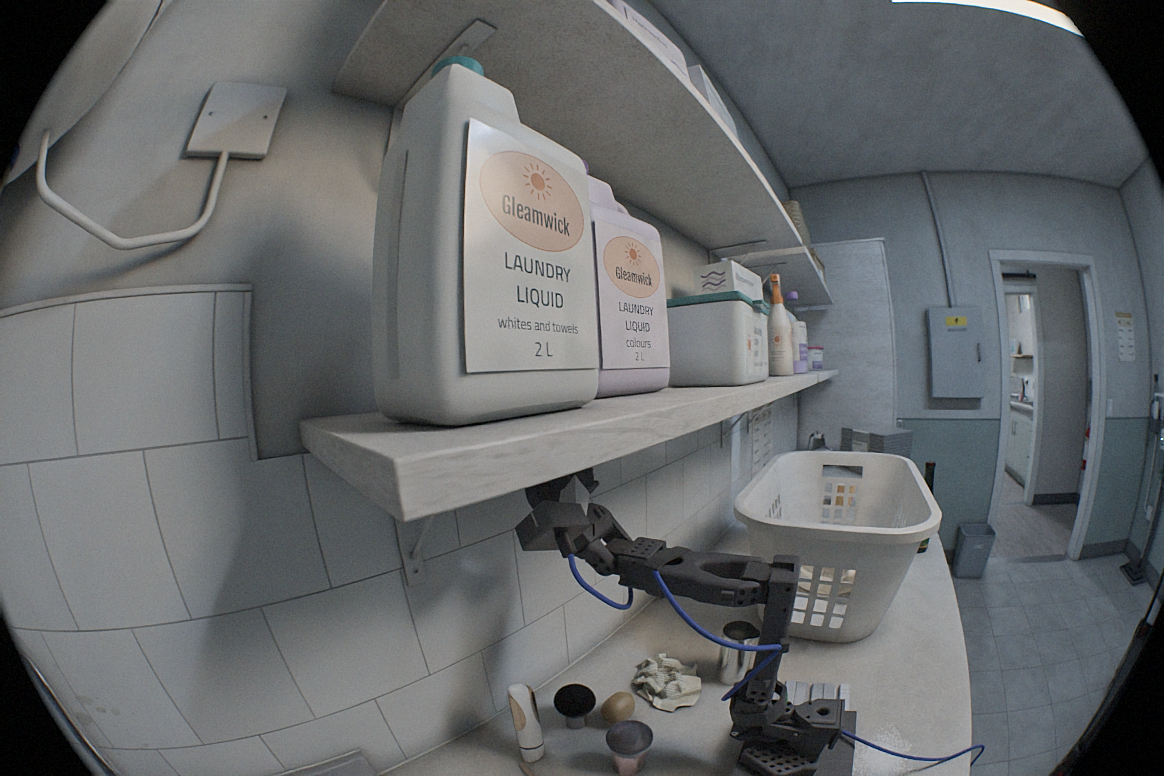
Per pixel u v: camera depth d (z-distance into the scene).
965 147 1.094
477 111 0.166
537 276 0.204
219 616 0.186
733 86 1.270
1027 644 0.608
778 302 0.796
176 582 0.161
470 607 0.393
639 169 0.518
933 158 1.356
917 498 0.494
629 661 0.520
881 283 1.509
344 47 0.245
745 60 1.076
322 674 0.249
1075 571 0.700
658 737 0.352
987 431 1.482
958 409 1.635
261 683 0.198
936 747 0.166
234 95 0.167
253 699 0.185
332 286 0.292
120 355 0.137
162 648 0.129
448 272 0.164
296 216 0.256
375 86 0.266
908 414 1.886
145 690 0.091
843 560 0.437
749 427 1.133
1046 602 0.729
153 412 0.164
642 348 0.367
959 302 1.567
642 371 0.370
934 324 1.652
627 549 0.337
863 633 0.435
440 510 0.121
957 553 1.516
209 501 0.200
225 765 0.122
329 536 0.282
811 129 1.492
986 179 1.213
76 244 0.081
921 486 0.498
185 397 0.188
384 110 0.303
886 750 0.187
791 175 2.059
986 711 0.476
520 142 0.190
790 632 0.509
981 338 1.429
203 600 0.178
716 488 0.937
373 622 0.303
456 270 0.166
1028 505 1.774
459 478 0.127
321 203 0.273
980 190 1.275
